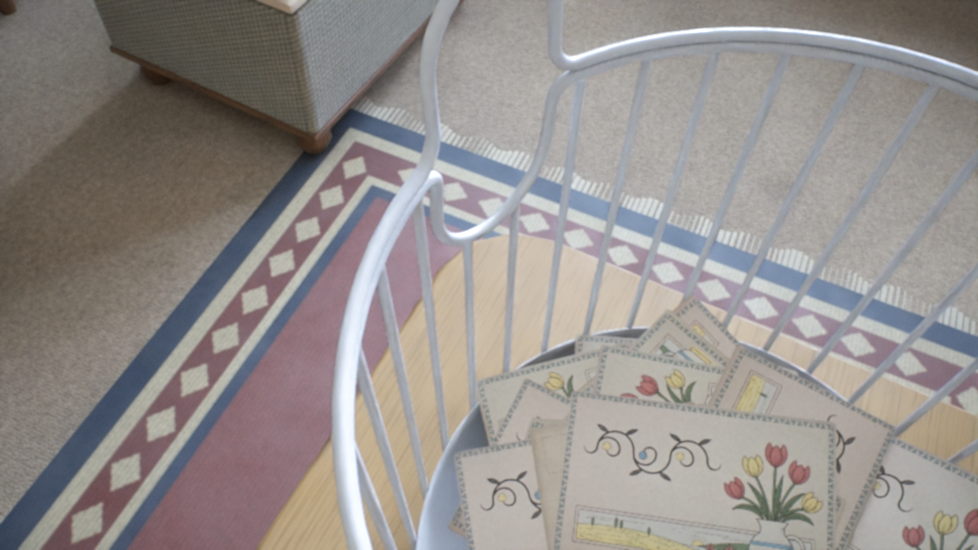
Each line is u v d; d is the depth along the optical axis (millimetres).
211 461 889
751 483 395
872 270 1088
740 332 515
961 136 1250
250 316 1001
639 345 427
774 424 405
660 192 1155
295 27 944
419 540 385
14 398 927
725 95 1282
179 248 1062
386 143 1183
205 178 1135
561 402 420
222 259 1050
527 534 397
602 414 415
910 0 1455
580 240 1092
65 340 974
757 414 407
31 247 1053
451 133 1206
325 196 1119
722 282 1061
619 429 411
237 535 843
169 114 1206
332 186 1131
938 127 1260
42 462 884
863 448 398
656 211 1133
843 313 1040
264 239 1071
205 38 1043
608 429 412
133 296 1015
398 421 469
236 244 1065
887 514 381
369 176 1144
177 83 1246
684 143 345
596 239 1094
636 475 402
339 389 207
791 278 1069
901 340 1019
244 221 1093
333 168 1150
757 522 388
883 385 496
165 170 1141
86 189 1115
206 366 958
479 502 405
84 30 1312
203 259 1053
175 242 1067
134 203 1103
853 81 312
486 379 429
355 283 226
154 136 1179
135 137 1176
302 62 988
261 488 874
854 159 1210
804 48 305
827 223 1134
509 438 417
